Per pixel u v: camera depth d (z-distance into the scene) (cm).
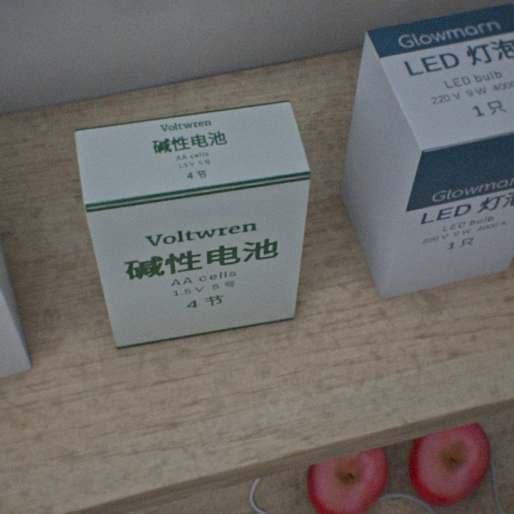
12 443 43.8
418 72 40.4
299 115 54.8
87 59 52.8
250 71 56.5
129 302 42.9
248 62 56.4
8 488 42.7
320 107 55.1
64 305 47.7
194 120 38.8
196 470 43.3
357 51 57.6
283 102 39.4
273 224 39.9
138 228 38.2
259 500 99.9
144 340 46.2
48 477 43.0
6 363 44.5
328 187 52.1
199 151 37.9
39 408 44.8
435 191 41.0
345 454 45.9
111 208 36.7
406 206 41.5
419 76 40.3
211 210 38.1
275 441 44.1
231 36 54.3
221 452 43.8
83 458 43.5
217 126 38.6
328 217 51.0
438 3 56.7
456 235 44.8
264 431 44.4
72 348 46.5
